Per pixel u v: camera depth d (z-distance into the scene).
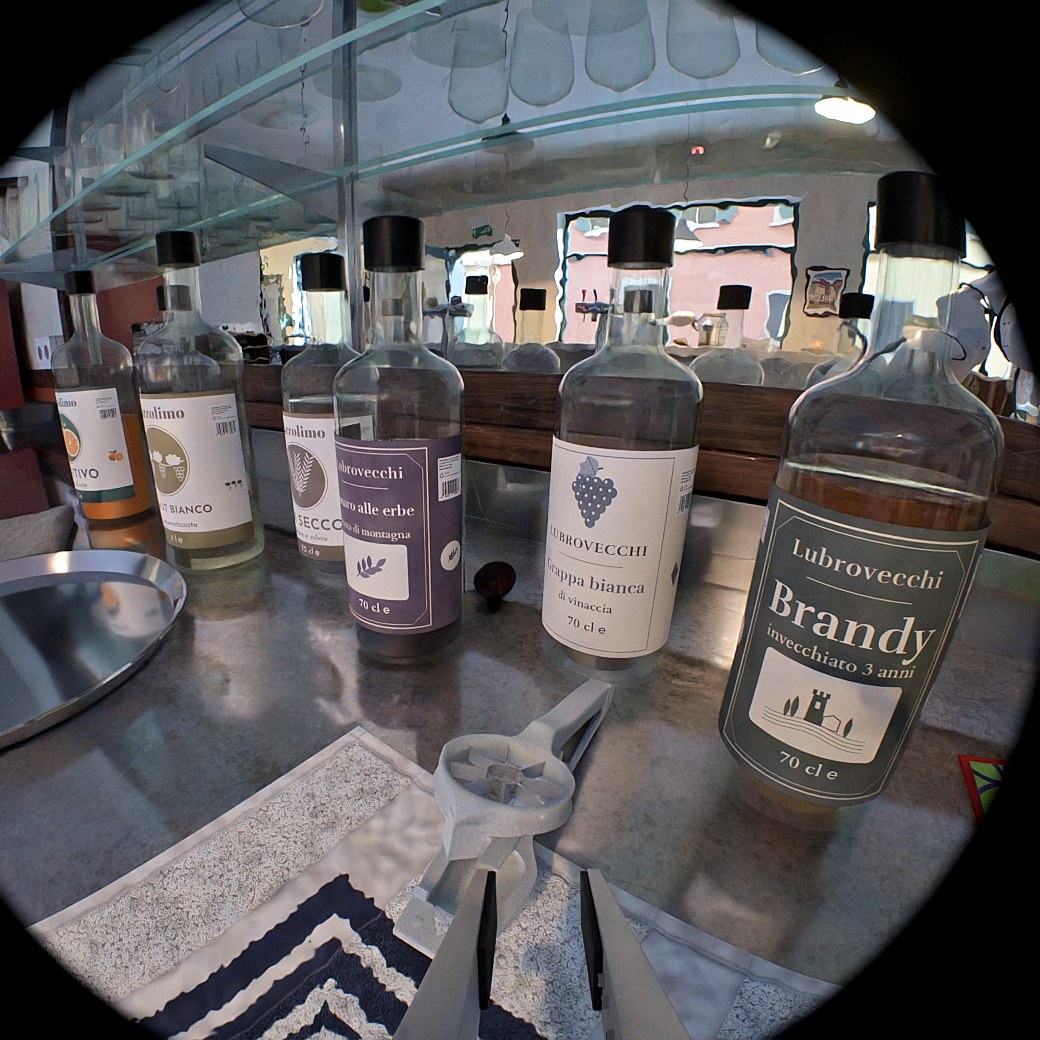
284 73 0.312
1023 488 0.300
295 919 0.178
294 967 0.160
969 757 0.237
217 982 0.152
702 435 0.428
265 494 0.722
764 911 0.179
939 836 0.196
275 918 0.177
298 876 0.195
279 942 0.169
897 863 0.189
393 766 0.253
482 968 0.100
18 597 0.414
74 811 0.219
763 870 0.197
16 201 1.232
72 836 0.206
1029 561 0.303
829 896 0.181
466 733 0.281
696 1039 0.134
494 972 0.161
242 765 0.256
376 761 0.256
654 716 0.292
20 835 0.200
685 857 0.206
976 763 0.231
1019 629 0.317
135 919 0.170
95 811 0.221
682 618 0.398
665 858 0.206
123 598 0.418
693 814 0.227
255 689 0.315
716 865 0.201
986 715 0.269
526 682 0.324
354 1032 0.141
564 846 0.214
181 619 0.394
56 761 0.247
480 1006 0.100
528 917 0.180
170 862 0.196
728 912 0.181
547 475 0.518
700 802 0.233
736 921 0.177
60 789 0.230
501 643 0.365
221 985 0.151
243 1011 0.144
